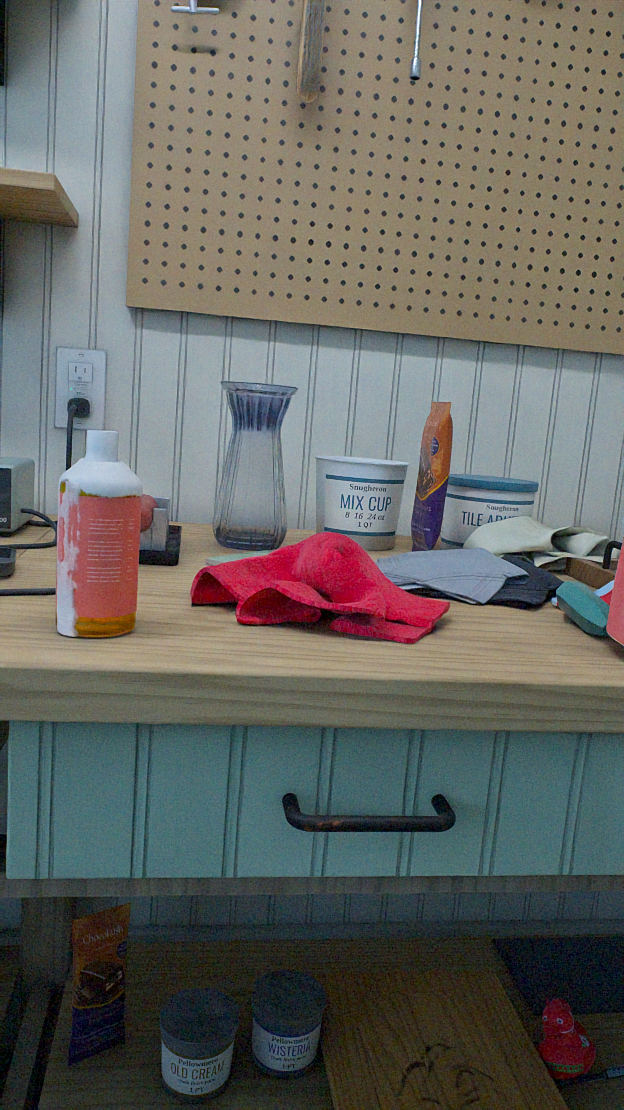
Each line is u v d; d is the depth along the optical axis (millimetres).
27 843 563
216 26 1106
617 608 640
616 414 1304
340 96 1144
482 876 638
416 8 1139
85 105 1119
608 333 1258
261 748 576
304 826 549
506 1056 1058
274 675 539
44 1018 1138
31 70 1103
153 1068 1040
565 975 1277
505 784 608
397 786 596
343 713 550
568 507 1319
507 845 617
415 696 556
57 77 1109
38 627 599
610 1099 1050
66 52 1105
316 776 585
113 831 571
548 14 1165
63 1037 1079
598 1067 1102
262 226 1159
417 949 1319
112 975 1039
